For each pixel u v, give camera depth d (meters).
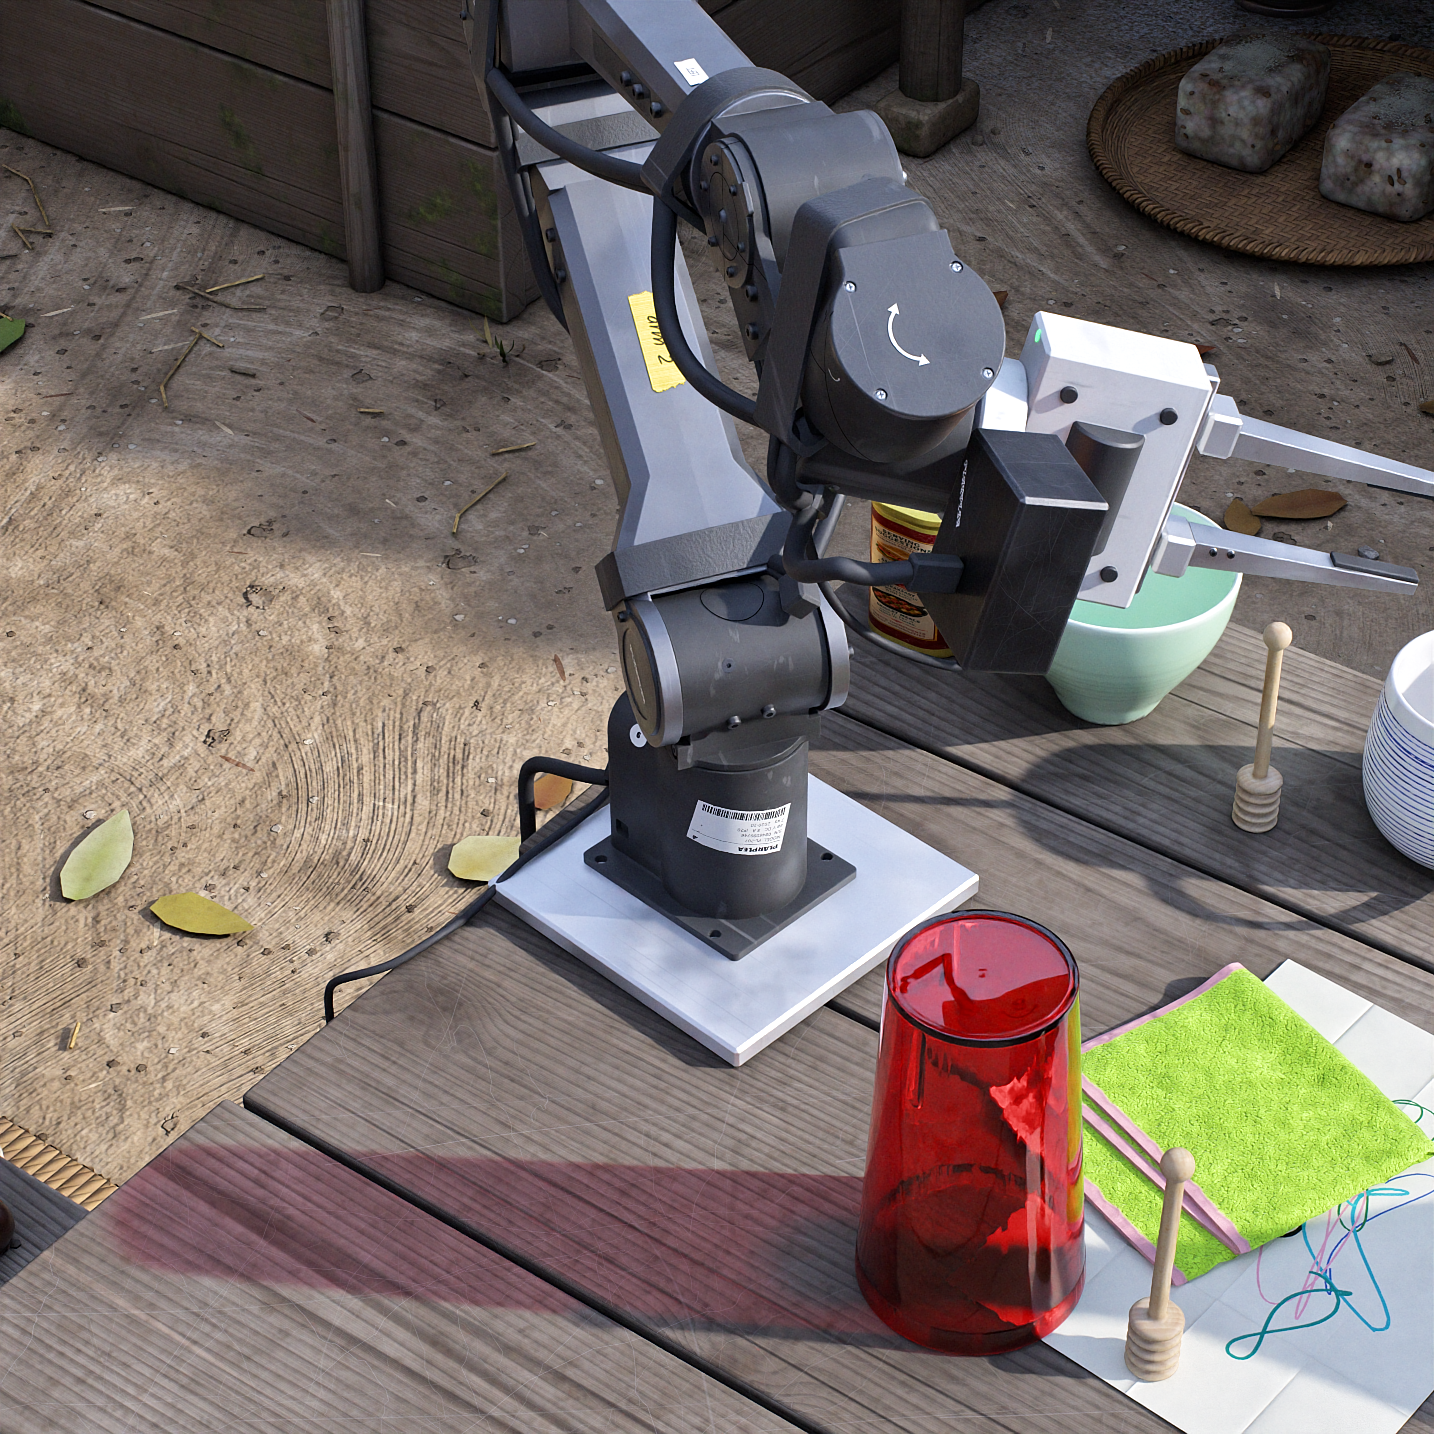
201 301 2.923
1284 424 2.746
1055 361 1.029
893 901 1.333
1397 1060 1.269
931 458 1.034
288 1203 1.211
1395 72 3.258
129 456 2.715
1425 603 2.532
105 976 2.189
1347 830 1.385
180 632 2.510
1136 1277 1.177
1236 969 1.296
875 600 1.486
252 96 2.929
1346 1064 1.251
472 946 1.327
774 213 1.035
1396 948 1.325
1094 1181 1.211
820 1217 1.204
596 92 1.293
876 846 1.361
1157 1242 1.106
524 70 1.248
